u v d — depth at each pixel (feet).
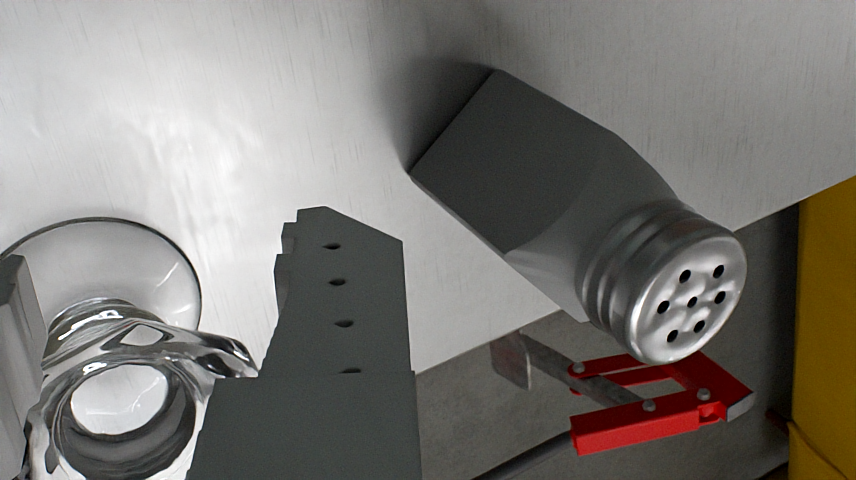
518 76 0.924
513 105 0.854
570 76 0.959
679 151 1.101
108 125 0.736
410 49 0.846
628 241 0.704
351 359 0.306
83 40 0.695
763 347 7.050
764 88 1.127
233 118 0.789
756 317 6.794
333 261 0.374
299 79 0.803
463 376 5.446
